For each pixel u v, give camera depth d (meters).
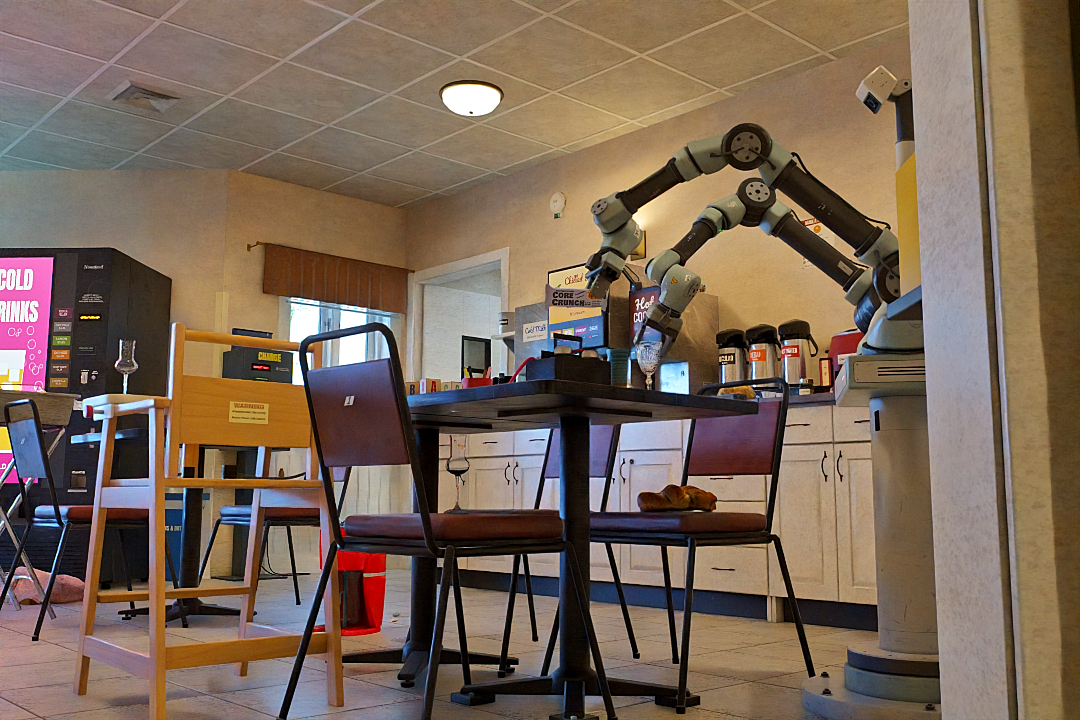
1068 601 0.774
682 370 5.041
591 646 2.257
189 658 2.267
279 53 4.859
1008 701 0.781
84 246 6.541
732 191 5.298
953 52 0.892
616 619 4.213
